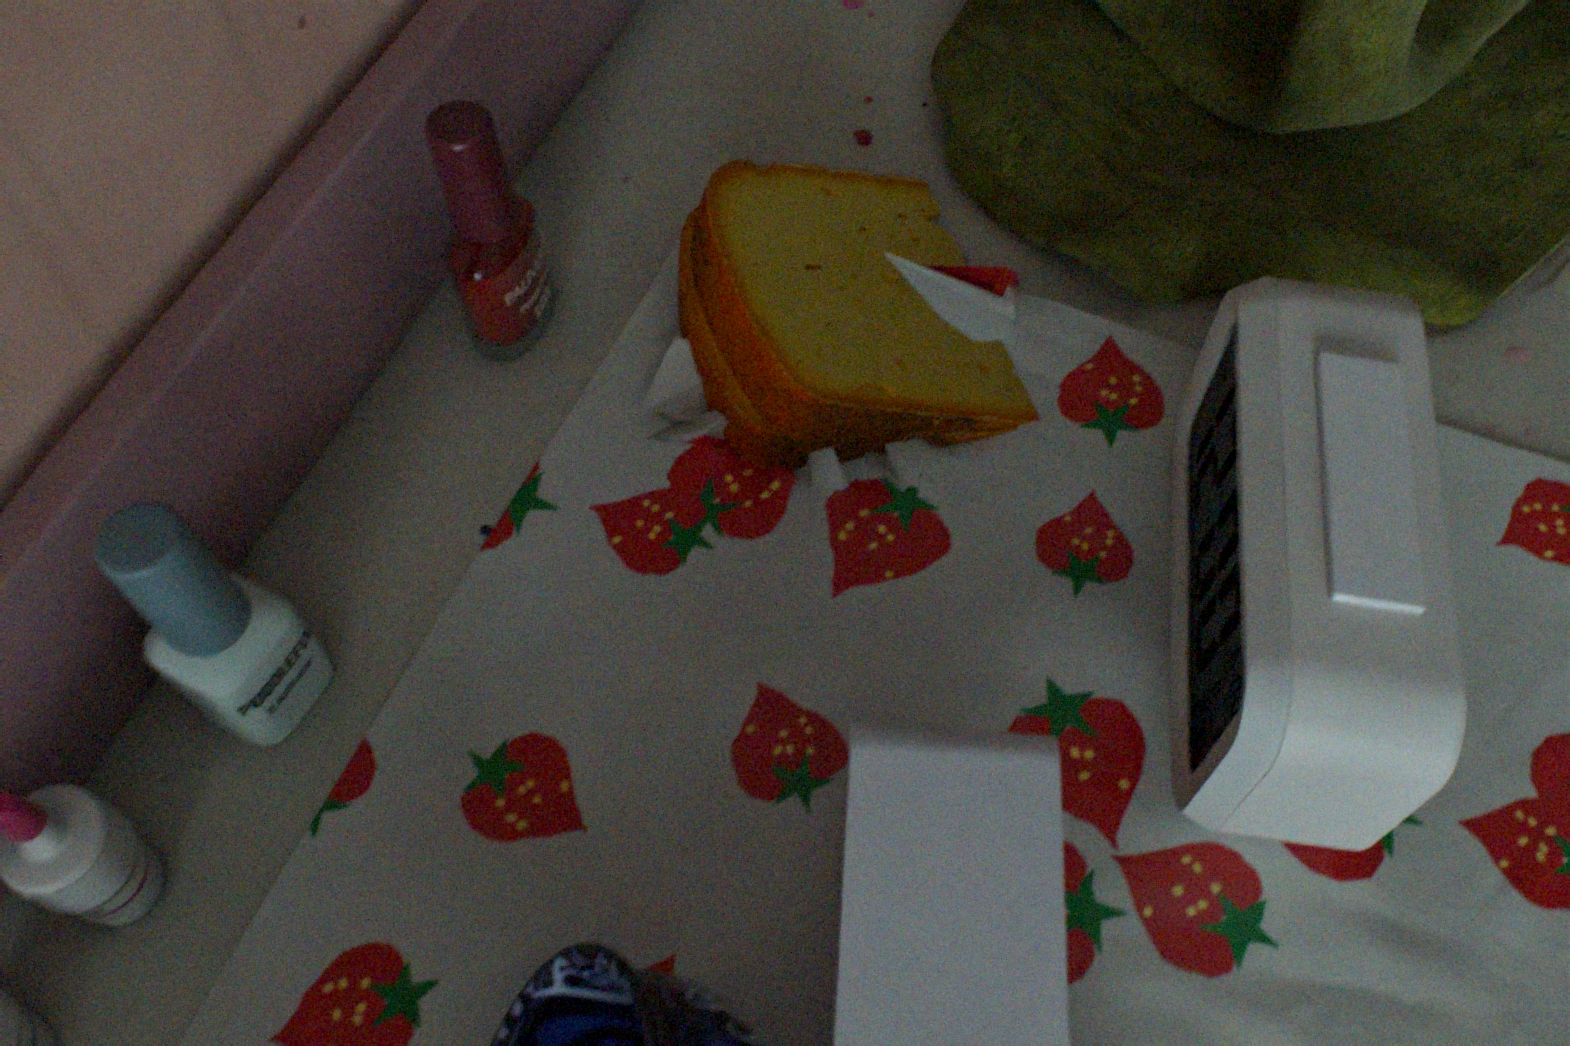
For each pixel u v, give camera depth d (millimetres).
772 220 397
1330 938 322
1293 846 334
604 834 336
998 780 269
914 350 392
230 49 338
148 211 331
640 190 451
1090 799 340
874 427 376
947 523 381
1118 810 339
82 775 342
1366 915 325
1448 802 339
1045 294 427
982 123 444
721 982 318
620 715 353
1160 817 338
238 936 325
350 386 398
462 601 370
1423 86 438
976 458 393
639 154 459
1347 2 383
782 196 407
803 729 350
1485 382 408
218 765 347
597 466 393
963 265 429
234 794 343
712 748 348
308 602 371
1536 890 328
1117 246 415
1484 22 460
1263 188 436
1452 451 394
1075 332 415
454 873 332
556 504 386
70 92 295
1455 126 456
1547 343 416
